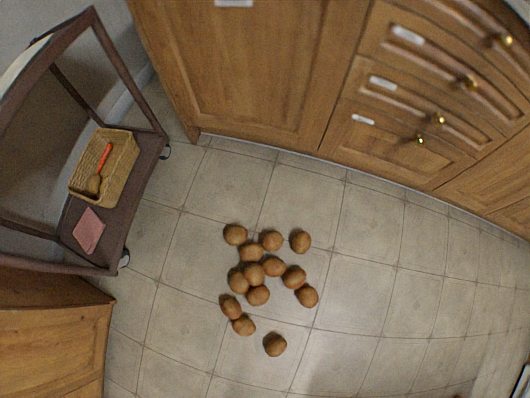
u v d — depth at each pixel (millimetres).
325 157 887
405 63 318
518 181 396
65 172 737
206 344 710
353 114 525
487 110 291
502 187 474
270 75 483
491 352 591
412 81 351
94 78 707
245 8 308
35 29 262
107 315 654
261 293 714
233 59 454
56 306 405
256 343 714
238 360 693
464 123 376
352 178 897
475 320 679
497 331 630
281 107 590
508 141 313
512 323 622
